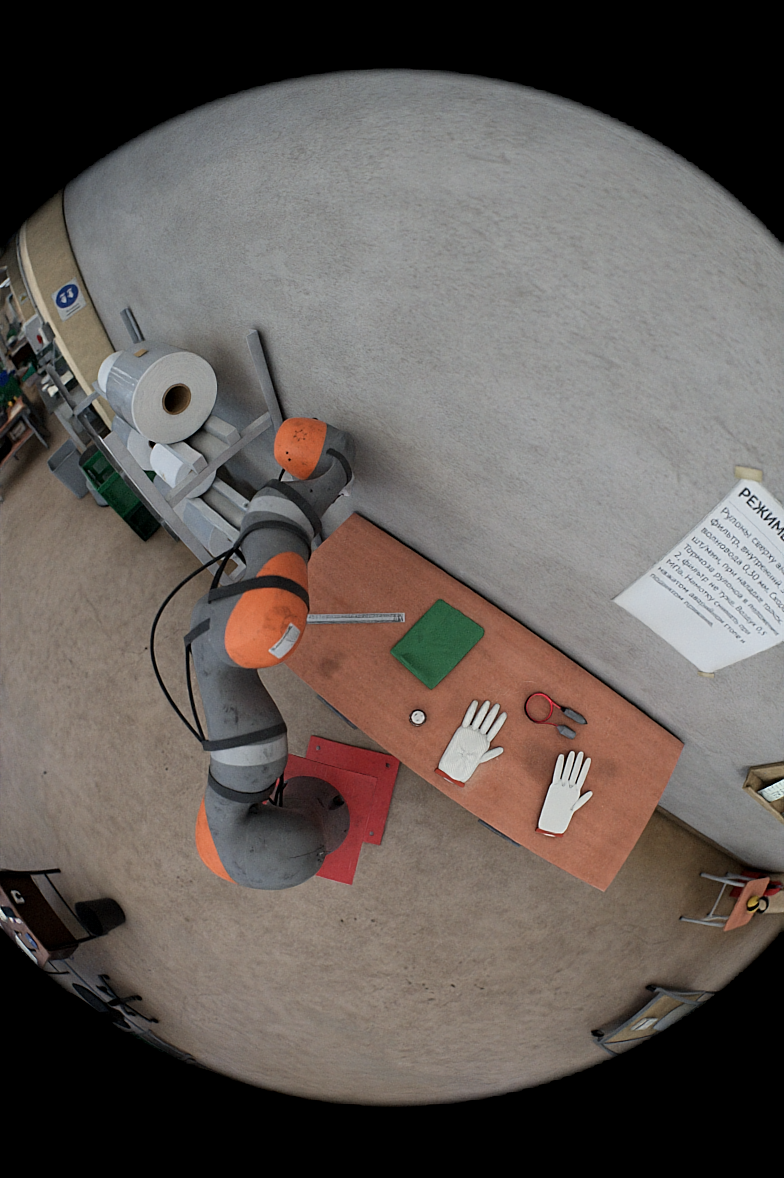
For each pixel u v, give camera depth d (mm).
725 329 214
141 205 456
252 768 501
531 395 484
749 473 310
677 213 137
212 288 690
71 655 1825
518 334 416
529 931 1201
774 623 399
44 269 729
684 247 171
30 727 1587
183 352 708
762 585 387
